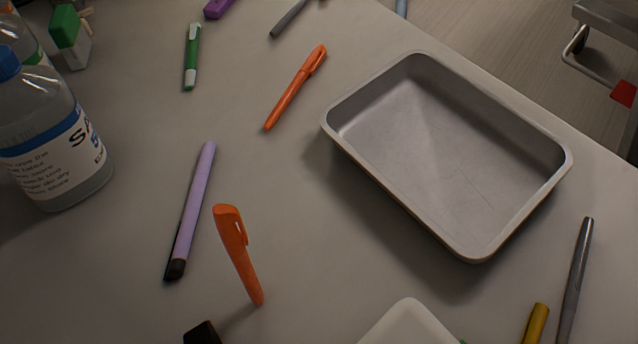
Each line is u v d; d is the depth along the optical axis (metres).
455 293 0.460
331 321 0.444
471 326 0.440
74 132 0.497
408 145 0.577
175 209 0.525
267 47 0.705
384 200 0.530
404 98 0.629
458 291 0.461
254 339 0.434
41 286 0.469
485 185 0.538
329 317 0.447
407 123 0.600
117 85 0.656
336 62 0.682
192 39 0.702
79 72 0.674
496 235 0.497
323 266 0.480
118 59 0.691
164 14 0.762
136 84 0.657
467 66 0.673
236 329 0.440
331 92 0.642
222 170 0.559
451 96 0.628
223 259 0.486
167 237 0.503
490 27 2.103
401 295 0.459
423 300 0.456
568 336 0.427
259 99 0.635
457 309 0.450
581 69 1.690
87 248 0.496
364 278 0.471
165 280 0.469
